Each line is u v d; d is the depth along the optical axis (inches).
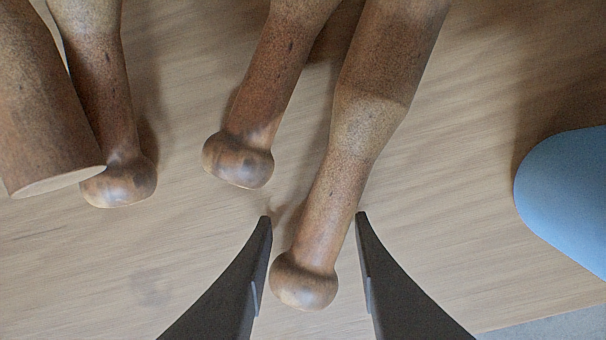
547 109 7.02
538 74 6.96
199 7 6.94
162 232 7.41
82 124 5.49
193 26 6.98
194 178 7.28
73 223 7.42
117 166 6.23
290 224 7.34
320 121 7.12
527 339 44.54
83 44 5.70
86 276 7.53
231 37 6.99
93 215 7.40
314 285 6.27
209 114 7.15
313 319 7.54
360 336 7.56
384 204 7.27
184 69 7.06
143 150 7.24
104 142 6.12
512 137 7.09
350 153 6.17
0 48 4.96
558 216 5.42
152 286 7.53
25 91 5.02
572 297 7.40
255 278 5.34
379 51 5.80
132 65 7.07
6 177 5.06
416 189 7.23
